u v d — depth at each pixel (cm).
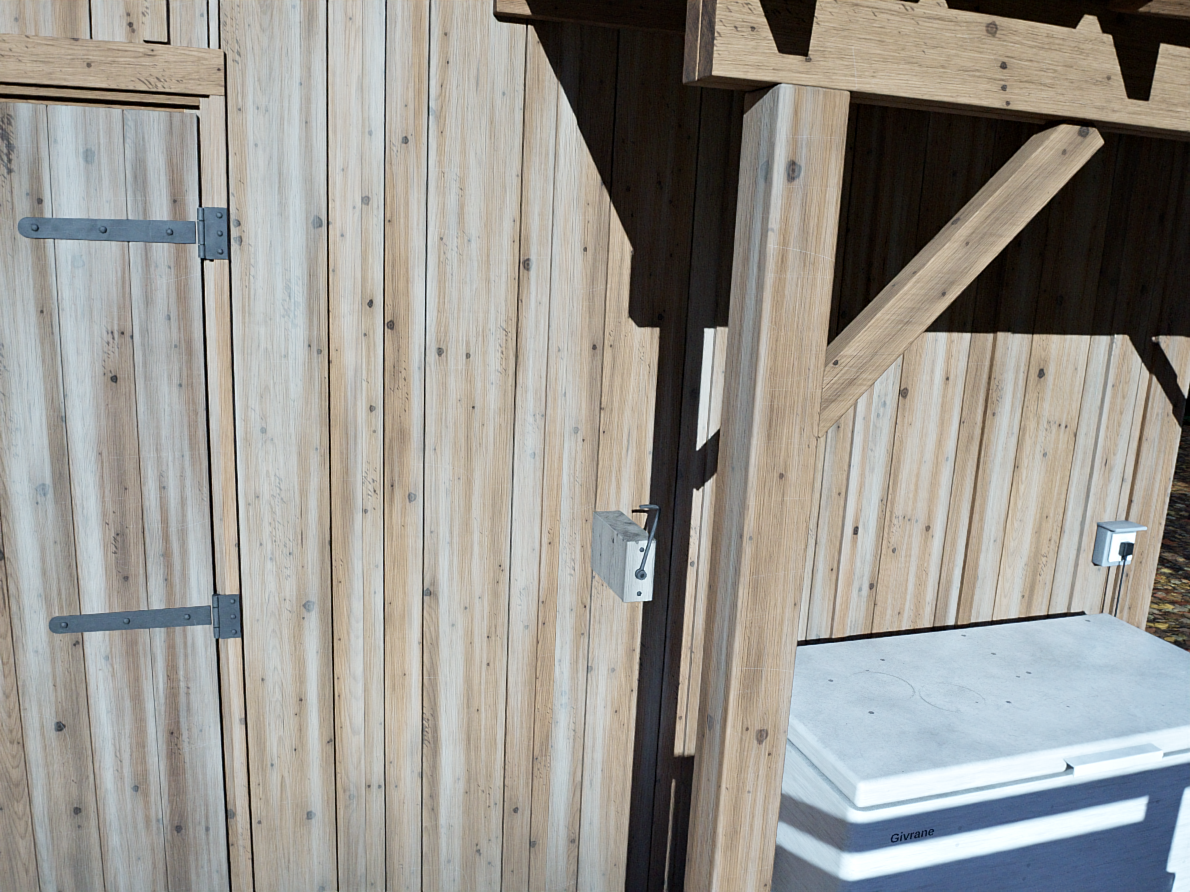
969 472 260.6
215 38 182.7
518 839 242.5
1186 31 119.6
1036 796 196.5
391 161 197.7
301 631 213.5
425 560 218.8
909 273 119.0
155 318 190.4
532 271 211.7
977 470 260.3
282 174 191.8
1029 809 196.7
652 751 248.9
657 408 228.1
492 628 227.5
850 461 246.8
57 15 173.8
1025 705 214.4
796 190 107.4
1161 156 257.7
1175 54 119.9
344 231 197.9
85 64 175.6
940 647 244.3
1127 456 277.3
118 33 177.5
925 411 251.8
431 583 220.4
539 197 208.6
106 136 180.8
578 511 227.7
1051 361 261.0
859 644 244.2
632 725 245.3
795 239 108.7
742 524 115.6
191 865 217.6
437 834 235.1
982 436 258.1
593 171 211.0
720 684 122.3
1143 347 270.2
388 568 216.5
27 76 173.1
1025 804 196.0
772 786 124.8
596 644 237.0
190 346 193.6
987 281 248.9
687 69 107.8
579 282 215.5
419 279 204.7
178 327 192.1
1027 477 267.3
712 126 217.0
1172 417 279.5
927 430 253.3
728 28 101.4
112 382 190.6
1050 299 256.4
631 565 208.8
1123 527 274.3
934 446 255.1
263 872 223.3
